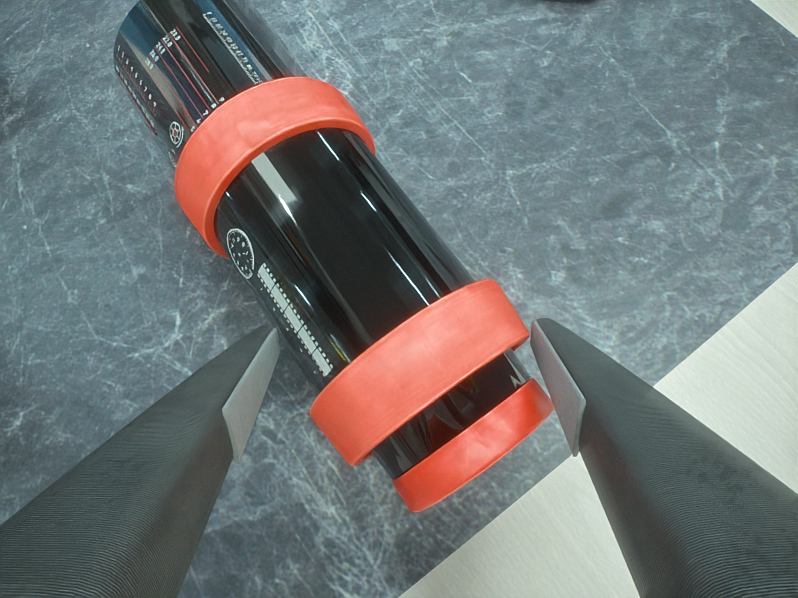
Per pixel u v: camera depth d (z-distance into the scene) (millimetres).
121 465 80
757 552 59
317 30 223
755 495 68
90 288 186
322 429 129
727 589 56
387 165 200
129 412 171
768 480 71
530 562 154
